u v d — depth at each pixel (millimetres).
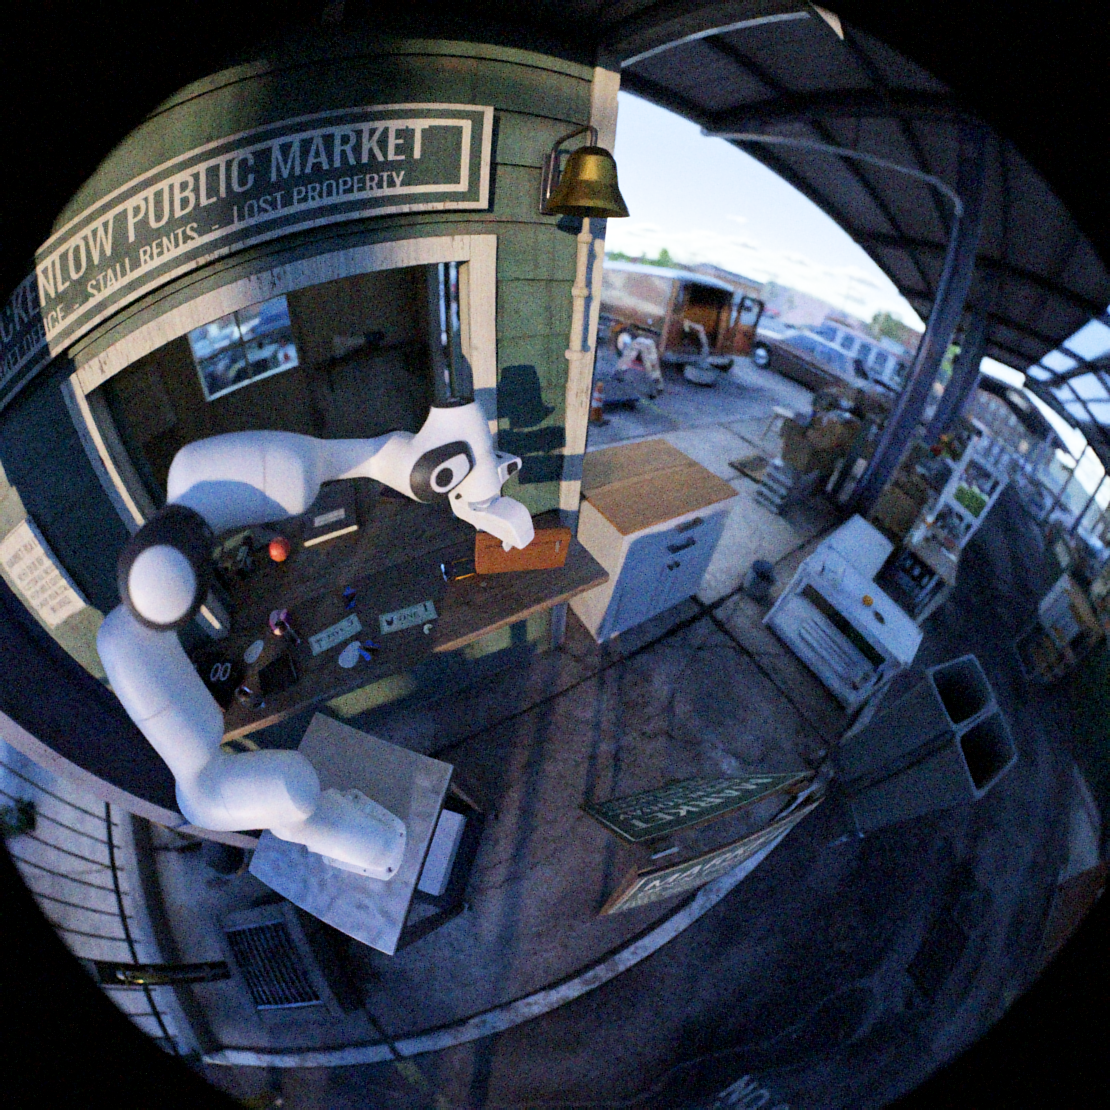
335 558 1058
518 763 1529
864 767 1177
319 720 728
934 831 1097
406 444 502
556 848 1274
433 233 517
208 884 736
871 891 973
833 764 1386
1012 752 629
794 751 1577
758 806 1391
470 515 714
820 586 1696
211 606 749
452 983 803
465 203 471
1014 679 1753
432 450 489
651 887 709
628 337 5912
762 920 998
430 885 894
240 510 288
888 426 2455
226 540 1083
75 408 222
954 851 958
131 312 228
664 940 984
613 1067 535
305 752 667
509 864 1211
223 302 361
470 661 1631
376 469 534
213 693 621
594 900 1120
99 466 331
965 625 2225
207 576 240
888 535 2349
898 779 962
